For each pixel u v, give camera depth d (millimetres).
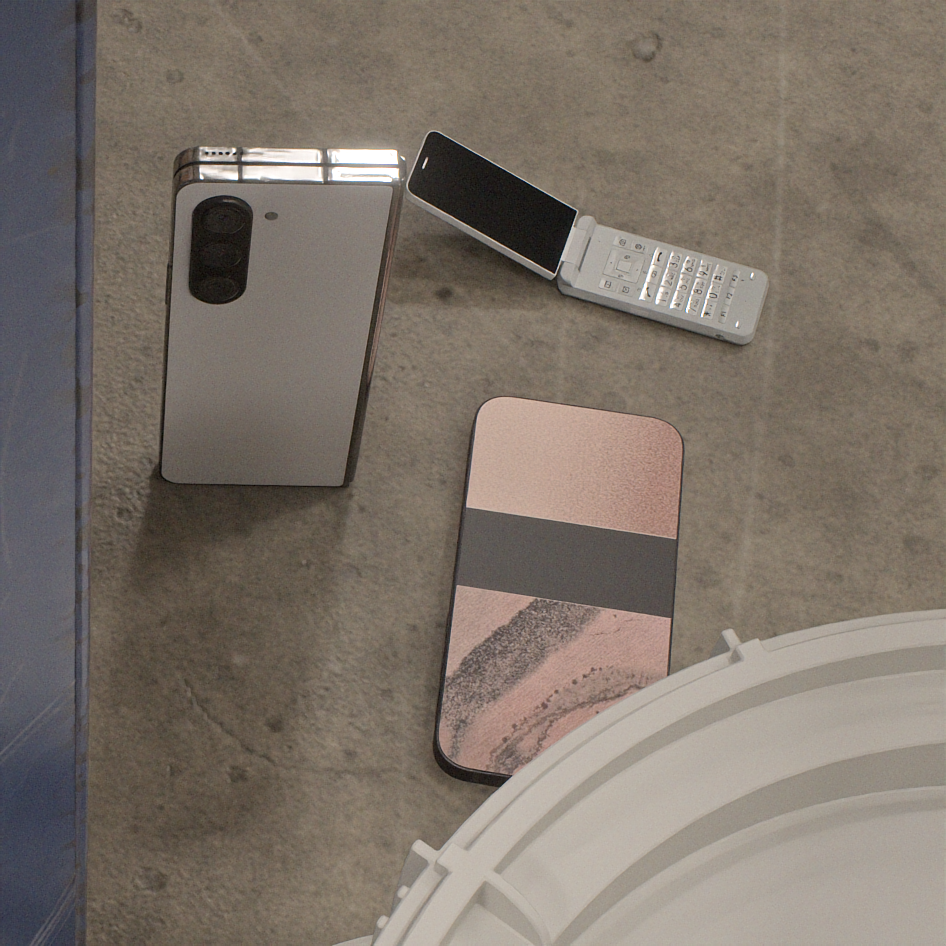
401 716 778
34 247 266
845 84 915
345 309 740
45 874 404
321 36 930
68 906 422
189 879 750
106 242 879
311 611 799
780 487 822
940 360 849
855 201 886
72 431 301
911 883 487
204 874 751
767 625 795
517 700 772
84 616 341
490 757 761
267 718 779
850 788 492
